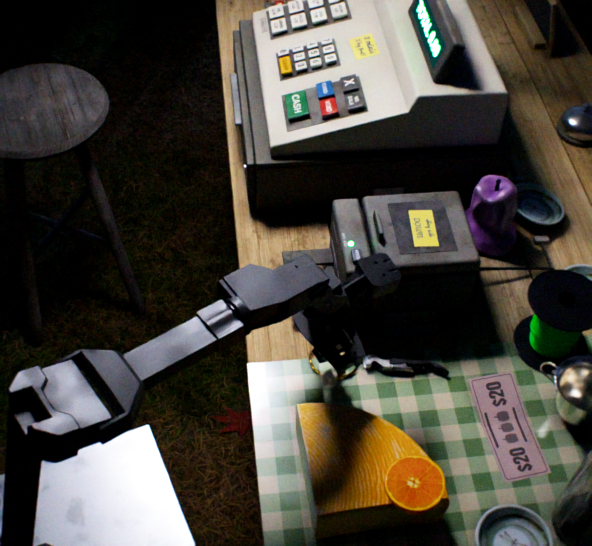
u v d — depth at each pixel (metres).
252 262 1.380
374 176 1.413
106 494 1.281
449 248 1.234
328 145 1.371
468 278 1.245
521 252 1.406
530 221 1.417
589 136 1.562
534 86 1.696
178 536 1.241
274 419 1.194
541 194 1.474
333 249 1.317
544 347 1.250
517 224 1.446
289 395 1.220
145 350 0.954
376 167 1.400
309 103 1.404
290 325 1.300
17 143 1.800
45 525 1.246
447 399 1.220
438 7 1.360
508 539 1.075
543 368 1.253
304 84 1.439
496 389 1.219
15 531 0.966
